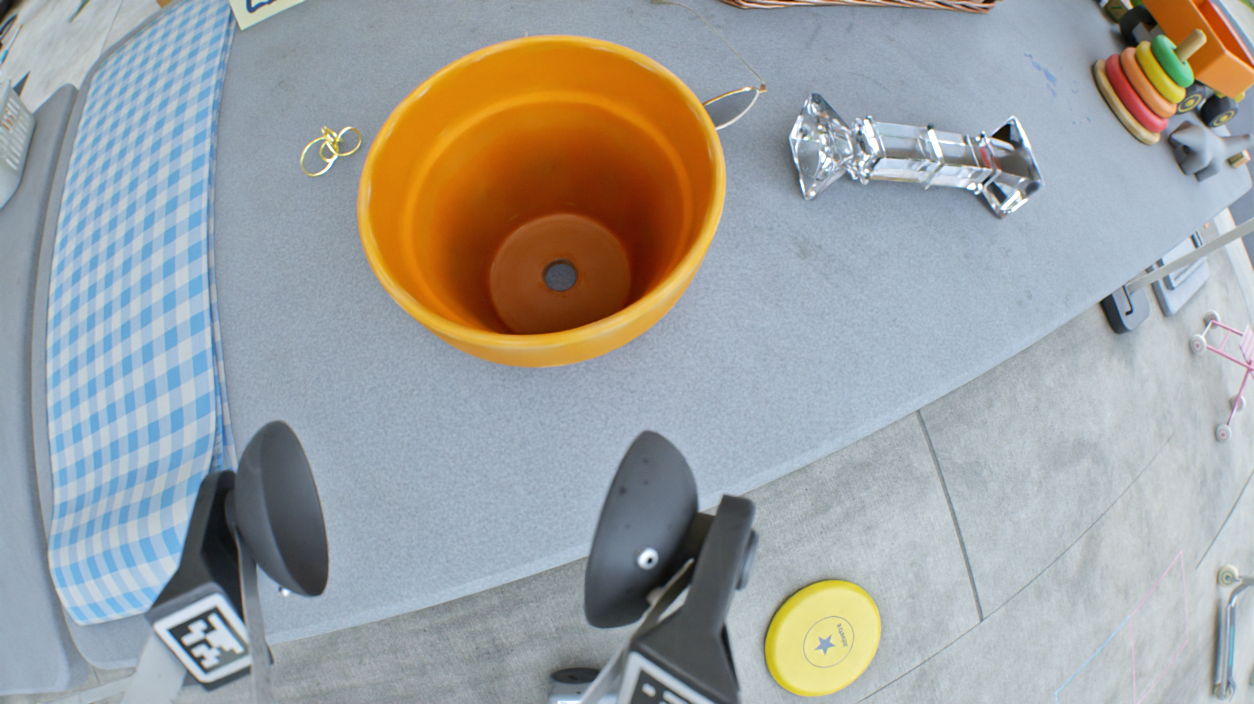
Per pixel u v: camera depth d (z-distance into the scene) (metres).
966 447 1.070
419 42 0.357
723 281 0.323
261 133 0.334
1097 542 1.029
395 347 0.304
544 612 0.955
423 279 0.215
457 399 0.299
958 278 0.336
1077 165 0.378
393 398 0.297
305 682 0.875
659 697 0.071
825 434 0.306
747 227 0.333
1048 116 0.389
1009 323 0.331
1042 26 0.433
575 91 0.235
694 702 0.066
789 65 0.368
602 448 0.298
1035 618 0.981
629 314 0.180
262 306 0.304
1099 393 1.125
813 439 0.305
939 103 0.374
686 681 0.066
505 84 0.225
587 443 0.298
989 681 0.944
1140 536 1.037
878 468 1.050
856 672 0.926
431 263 0.233
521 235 0.312
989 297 0.335
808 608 0.954
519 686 0.917
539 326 0.300
